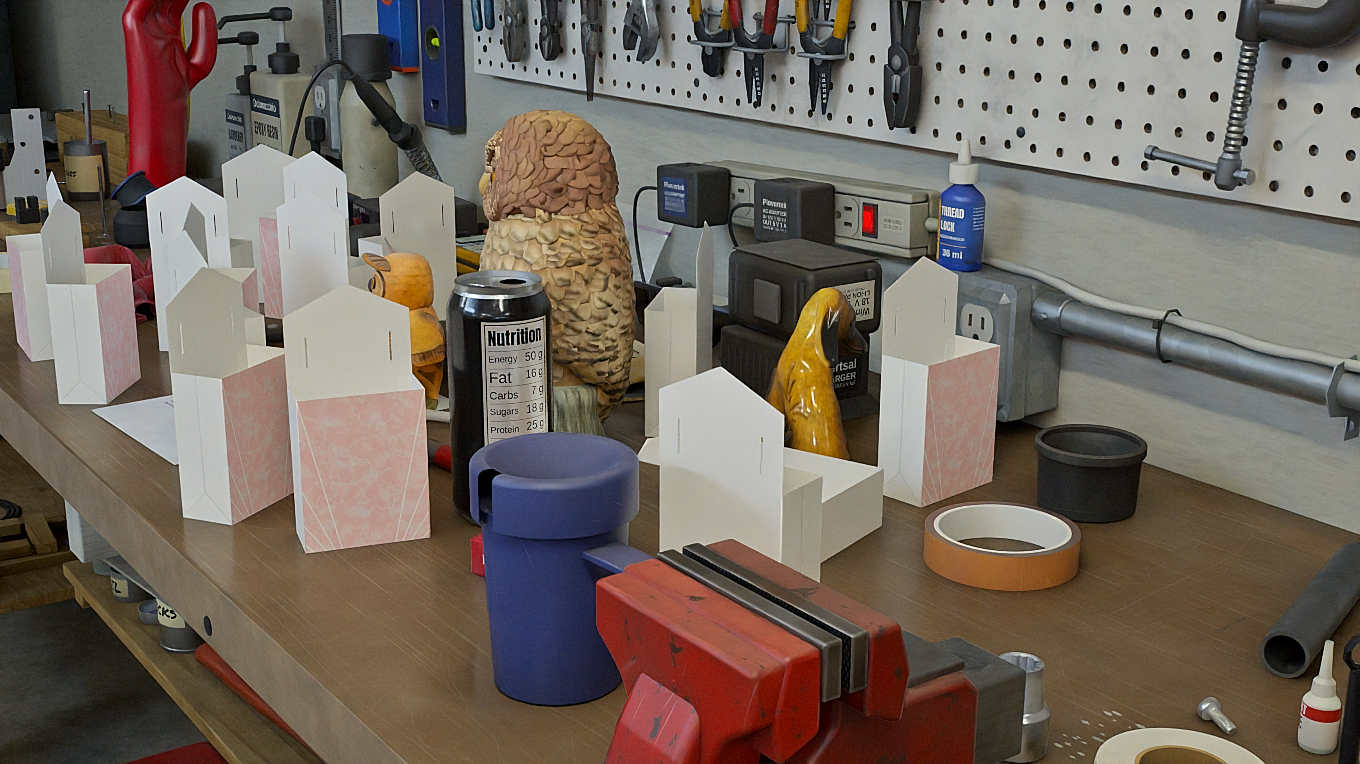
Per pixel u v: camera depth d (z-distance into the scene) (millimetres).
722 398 832
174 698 1882
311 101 2199
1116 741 740
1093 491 1052
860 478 1025
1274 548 1020
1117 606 934
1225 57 1045
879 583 964
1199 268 1117
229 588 953
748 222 1467
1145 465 1172
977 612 925
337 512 1005
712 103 1500
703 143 1563
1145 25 1092
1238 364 1061
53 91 3410
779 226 1364
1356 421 1027
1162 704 819
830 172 1417
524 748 773
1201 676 849
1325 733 766
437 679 842
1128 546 1022
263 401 1067
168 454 1183
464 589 953
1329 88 989
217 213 1411
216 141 2657
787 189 1349
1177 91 1079
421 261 1260
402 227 1443
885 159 1357
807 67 1383
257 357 1105
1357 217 987
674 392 850
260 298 1642
